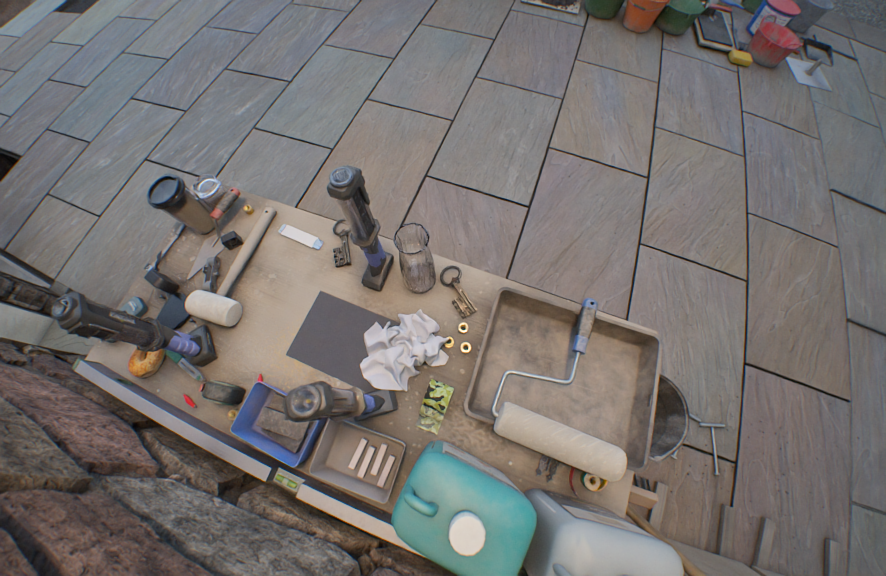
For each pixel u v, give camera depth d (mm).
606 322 703
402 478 652
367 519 574
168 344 618
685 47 2325
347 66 2257
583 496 632
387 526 569
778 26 2178
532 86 2148
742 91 2149
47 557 278
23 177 2007
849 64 2327
